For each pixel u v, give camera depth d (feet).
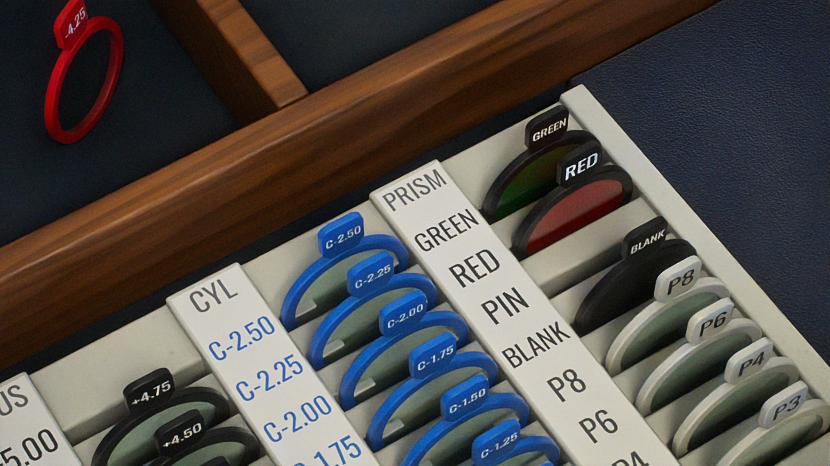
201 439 1.582
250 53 1.785
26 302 1.699
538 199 1.786
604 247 1.756
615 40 1.918
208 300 1.718
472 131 1.896
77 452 1.652
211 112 1.913
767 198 1.825
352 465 1.630
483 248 1.744
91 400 1.679
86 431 1.684
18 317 1.709
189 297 1.720
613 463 1.627
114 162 1.882
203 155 1.724
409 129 1.832
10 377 1.756
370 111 1.774
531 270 1.744
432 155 1.881
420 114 1.823
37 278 1.682
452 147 1.886
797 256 1.790
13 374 1.758
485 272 1.730
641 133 1.867
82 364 1.698
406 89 1.779
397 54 1.781
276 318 1.710
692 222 1.757
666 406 1.669
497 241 1.747
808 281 1.776
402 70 1.771
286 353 1.688
